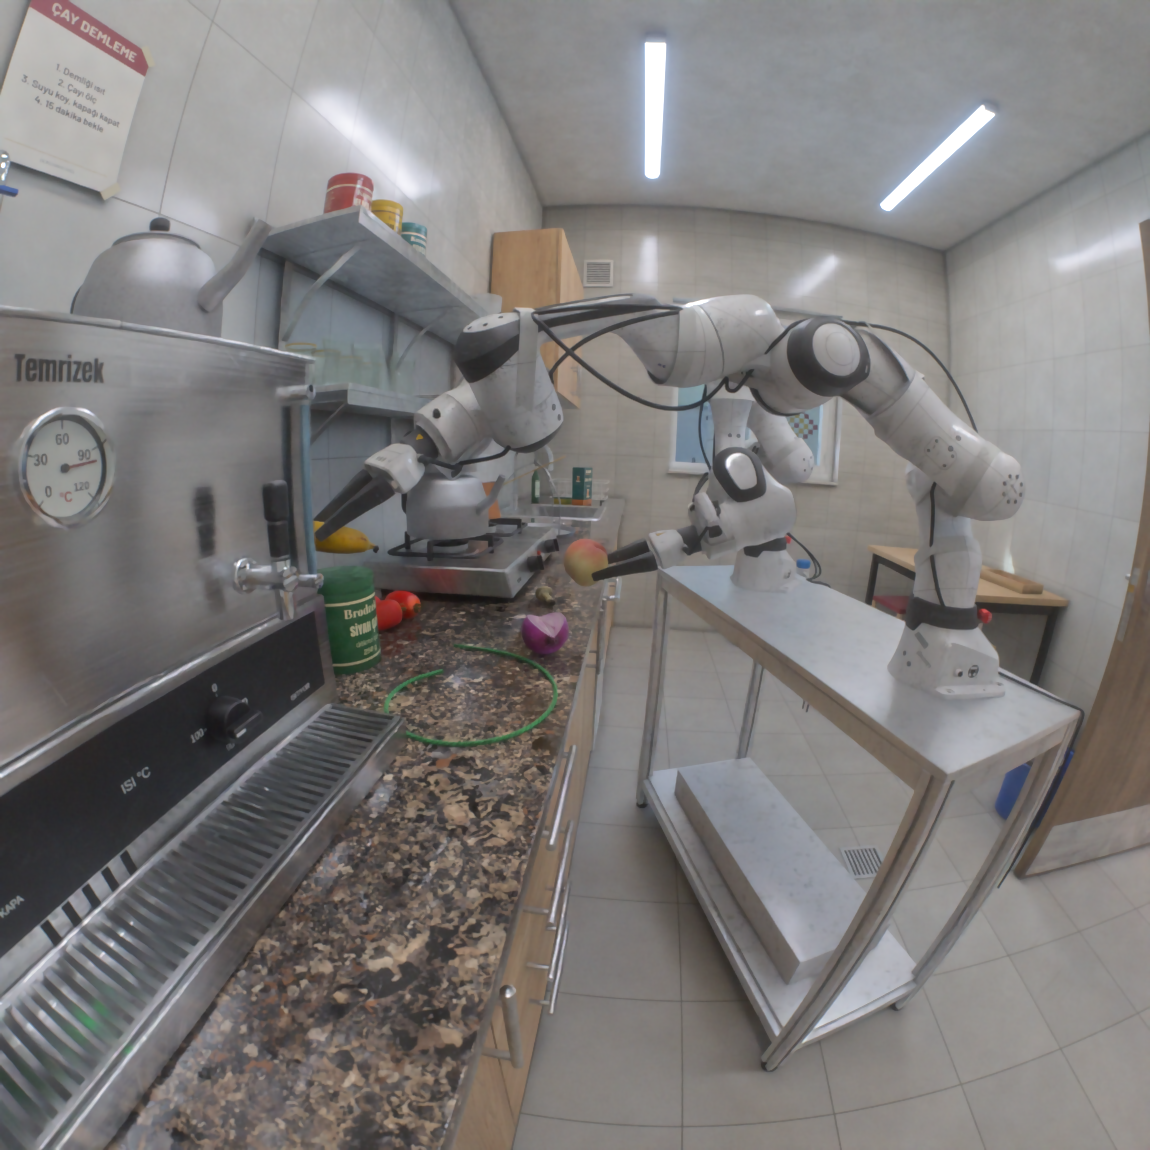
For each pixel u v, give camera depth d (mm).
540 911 530
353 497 558
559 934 626
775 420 1083
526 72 1433
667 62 1327
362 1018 192
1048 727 494
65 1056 84
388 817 371
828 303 2746
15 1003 92
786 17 940
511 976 470
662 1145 528
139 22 233
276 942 230
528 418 571
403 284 966
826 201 2295
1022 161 1228
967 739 503
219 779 325
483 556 1038
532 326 504
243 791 346
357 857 321
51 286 310
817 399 563
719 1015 833
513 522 1428
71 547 197
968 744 492
